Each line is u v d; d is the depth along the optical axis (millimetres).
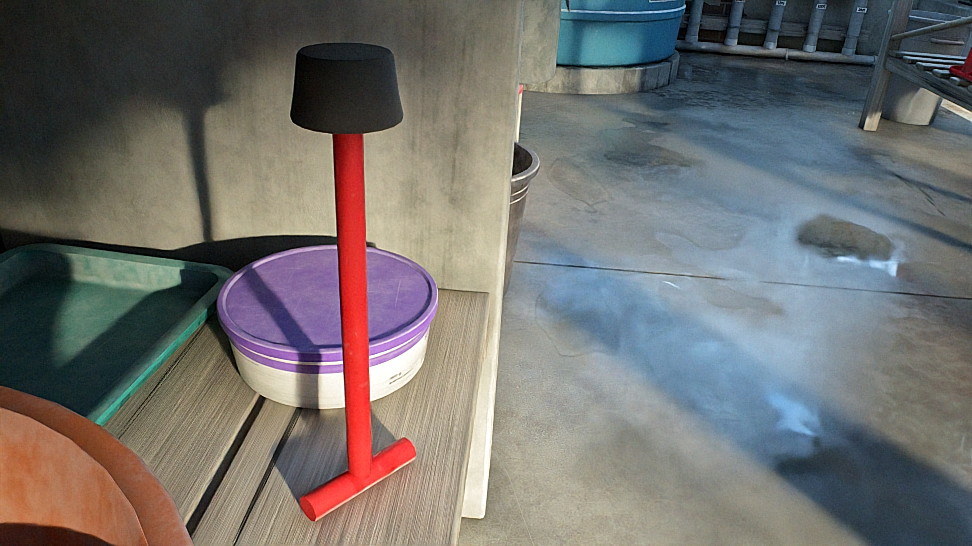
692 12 3712
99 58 653
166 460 495
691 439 1040
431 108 652
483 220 698
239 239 728
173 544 262
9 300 661
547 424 1054
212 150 686
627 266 1528
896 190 2063
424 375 601
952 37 2588
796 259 1605
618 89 2914
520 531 872
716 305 1398
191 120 674
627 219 1756
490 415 809
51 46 650
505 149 664
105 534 290
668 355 1233
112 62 653
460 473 501
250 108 664
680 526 891
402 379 579
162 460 495
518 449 1003
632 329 1303
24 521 324
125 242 740
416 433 536
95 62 655
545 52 786
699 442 1035
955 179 2190
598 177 2013
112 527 286
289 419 542
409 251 720
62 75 663
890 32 2483
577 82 2856
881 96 2584
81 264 697
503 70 631
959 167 2305
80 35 644
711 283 1479
